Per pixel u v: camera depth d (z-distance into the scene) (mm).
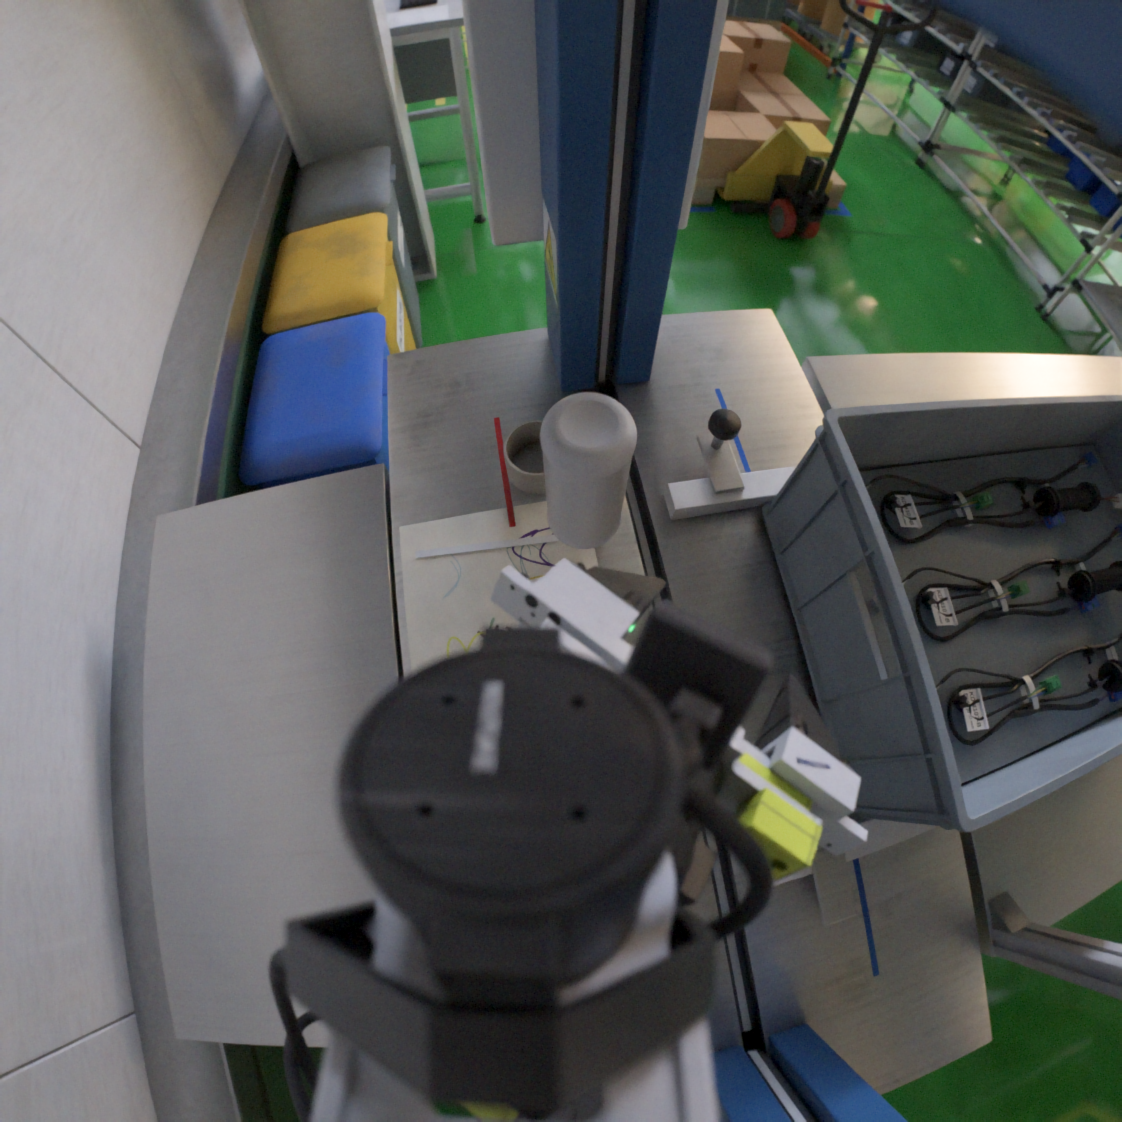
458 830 79
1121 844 520
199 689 600
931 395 769
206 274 1027
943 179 2472
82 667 648
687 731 112
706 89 455
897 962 493
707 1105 74
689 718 123
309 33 1094
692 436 727
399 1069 63
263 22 1008
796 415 744
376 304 1112
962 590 545
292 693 602
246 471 954
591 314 615
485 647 116
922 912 512
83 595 674
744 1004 503
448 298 1948
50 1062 371
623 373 731
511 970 62
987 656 518
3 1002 351
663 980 80
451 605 642
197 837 537
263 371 1036
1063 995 1081
